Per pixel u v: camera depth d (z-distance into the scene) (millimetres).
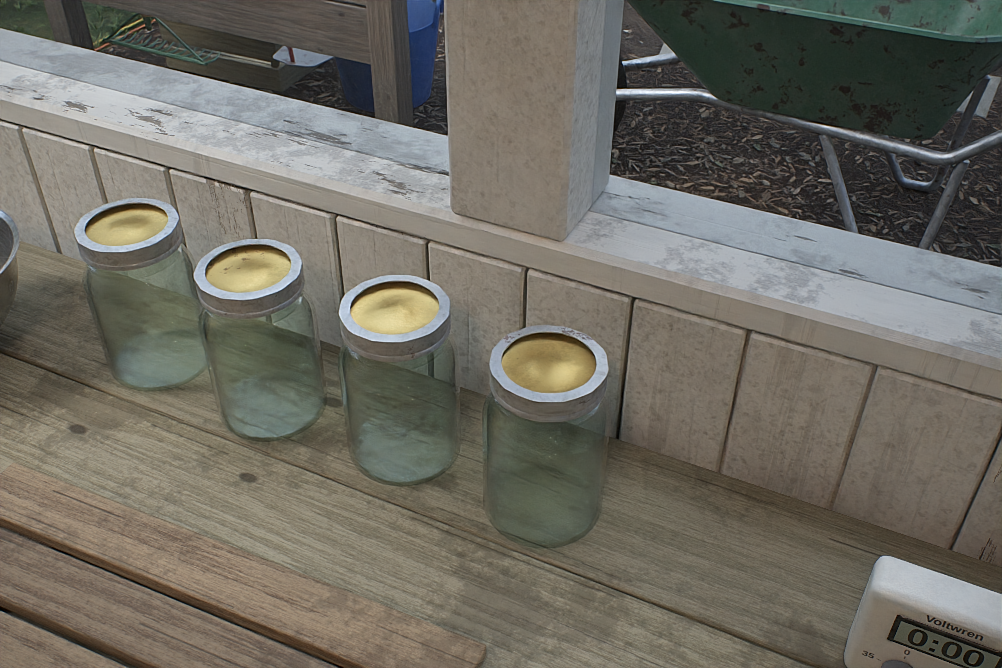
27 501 670
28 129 885
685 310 680
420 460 728
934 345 615
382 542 669
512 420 760
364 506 694
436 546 667
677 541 671
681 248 692
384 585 642
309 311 854
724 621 622
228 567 628
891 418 655
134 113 845
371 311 659
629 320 712
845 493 708
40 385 789
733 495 703
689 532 677
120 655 586
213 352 821
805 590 641
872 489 696
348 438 745
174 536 647
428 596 636
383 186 754
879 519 708
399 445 739
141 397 779
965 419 631
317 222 788
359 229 772
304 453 733
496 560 658
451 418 762
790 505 696
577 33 603
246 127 826
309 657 579
